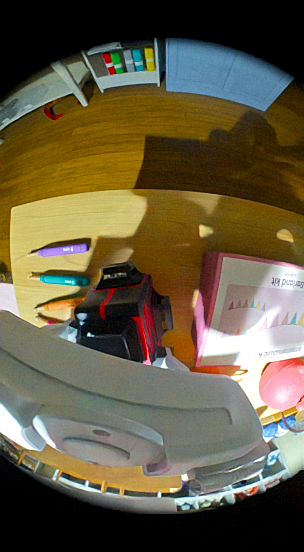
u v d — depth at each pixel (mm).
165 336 280
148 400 70
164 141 865
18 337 70
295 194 897
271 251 245
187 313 270
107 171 918
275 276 168
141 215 240
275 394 211
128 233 246
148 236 246
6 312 82
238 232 241
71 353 83
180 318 272
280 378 222
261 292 172
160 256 252
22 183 916
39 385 52
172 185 935
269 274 168
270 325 181
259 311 177
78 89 535
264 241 242
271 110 711
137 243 249
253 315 178
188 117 808
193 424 61
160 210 238
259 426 57
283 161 843
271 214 232
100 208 238
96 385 68
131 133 851
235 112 766
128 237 247
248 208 232
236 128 809
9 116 540
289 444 803
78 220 242
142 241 248
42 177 914
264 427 335
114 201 235
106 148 878
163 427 56
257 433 51
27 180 913
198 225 241
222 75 458
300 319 179
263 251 245
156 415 63
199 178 920
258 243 243
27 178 909
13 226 243
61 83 505
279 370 237
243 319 179
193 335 251
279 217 232
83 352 89
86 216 241
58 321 282
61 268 259
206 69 432
